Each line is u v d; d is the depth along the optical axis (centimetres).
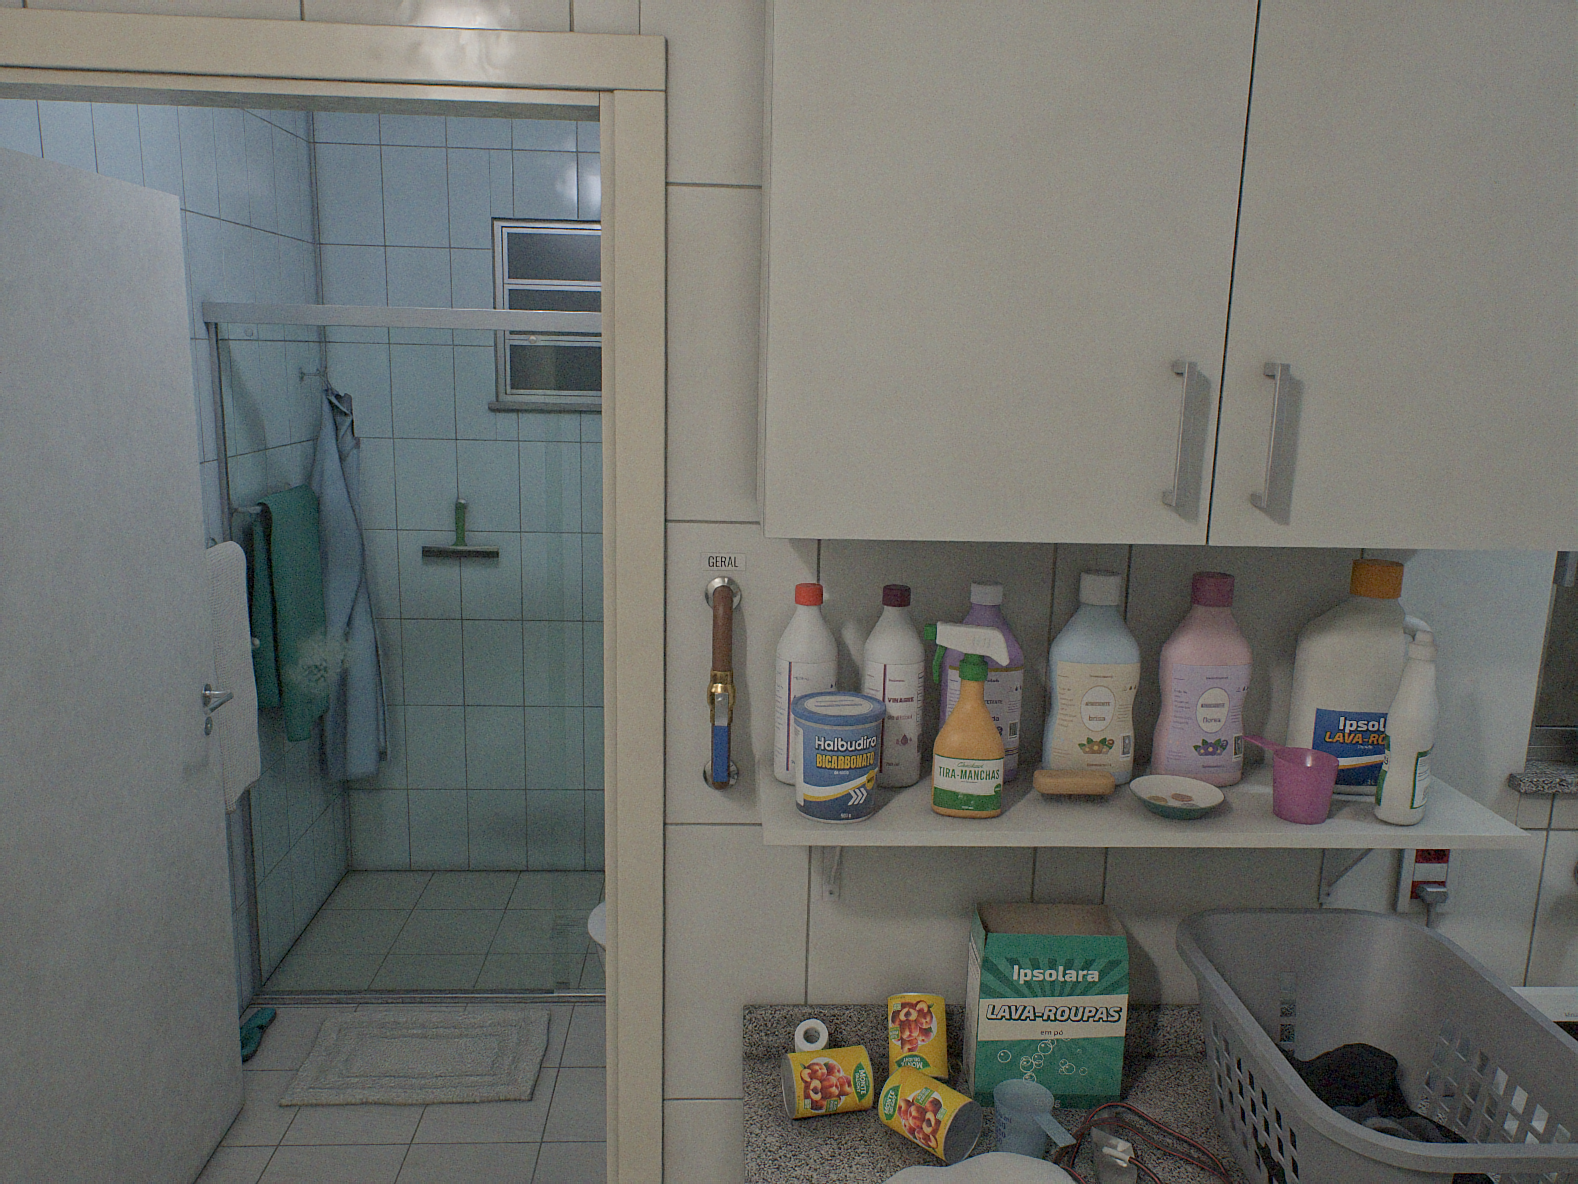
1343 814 144.3
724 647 149.5
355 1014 332.8
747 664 155.9
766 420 118.8
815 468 119.2
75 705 215.1
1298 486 121.9
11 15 135.9
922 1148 147.3
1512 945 169.1
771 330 116.4
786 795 145.9
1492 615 159.3
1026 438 119.6
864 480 119.7
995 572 155.1
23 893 200.3
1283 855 164.8
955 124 113.5
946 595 155.4
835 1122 151.8
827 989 165.5
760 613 154.6
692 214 144.6
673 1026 165.6
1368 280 118.1
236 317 303.8
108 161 257.2
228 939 282.8
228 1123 284.9
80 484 215.7
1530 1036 134.7
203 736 267.5
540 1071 311.1
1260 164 115.5
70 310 211.9
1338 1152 118.0
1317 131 115.1
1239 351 118.9
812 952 164.3
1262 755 161.7
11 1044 197.8
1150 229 116.2
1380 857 165.5
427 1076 306.5
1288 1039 168.1
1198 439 120.5
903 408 118.5
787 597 154.4
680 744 157.6
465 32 138.3
